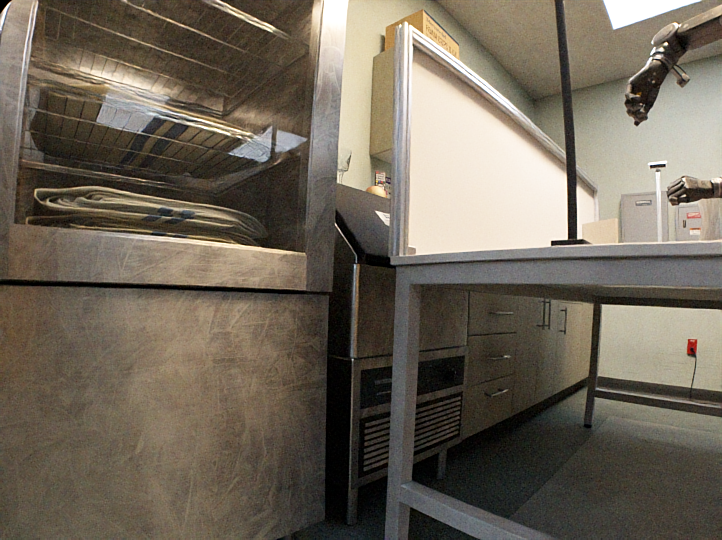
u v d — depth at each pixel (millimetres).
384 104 1786
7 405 459
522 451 1690
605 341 3049
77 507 528
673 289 1092
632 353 2887
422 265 840
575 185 614
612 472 1407
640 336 2841
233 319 731
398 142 880
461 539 1009
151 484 620
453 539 1011
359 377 1015
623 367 2939
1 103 419
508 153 1272
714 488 1192
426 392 1229
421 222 967
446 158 1027
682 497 1149
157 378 628
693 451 1562
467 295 1381
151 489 620
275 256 776
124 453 587
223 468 725
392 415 909
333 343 1048
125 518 584
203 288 726
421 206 964
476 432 1610
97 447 554
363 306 1011
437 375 1267
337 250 1033
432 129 981
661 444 1683
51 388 503
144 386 612
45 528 492
